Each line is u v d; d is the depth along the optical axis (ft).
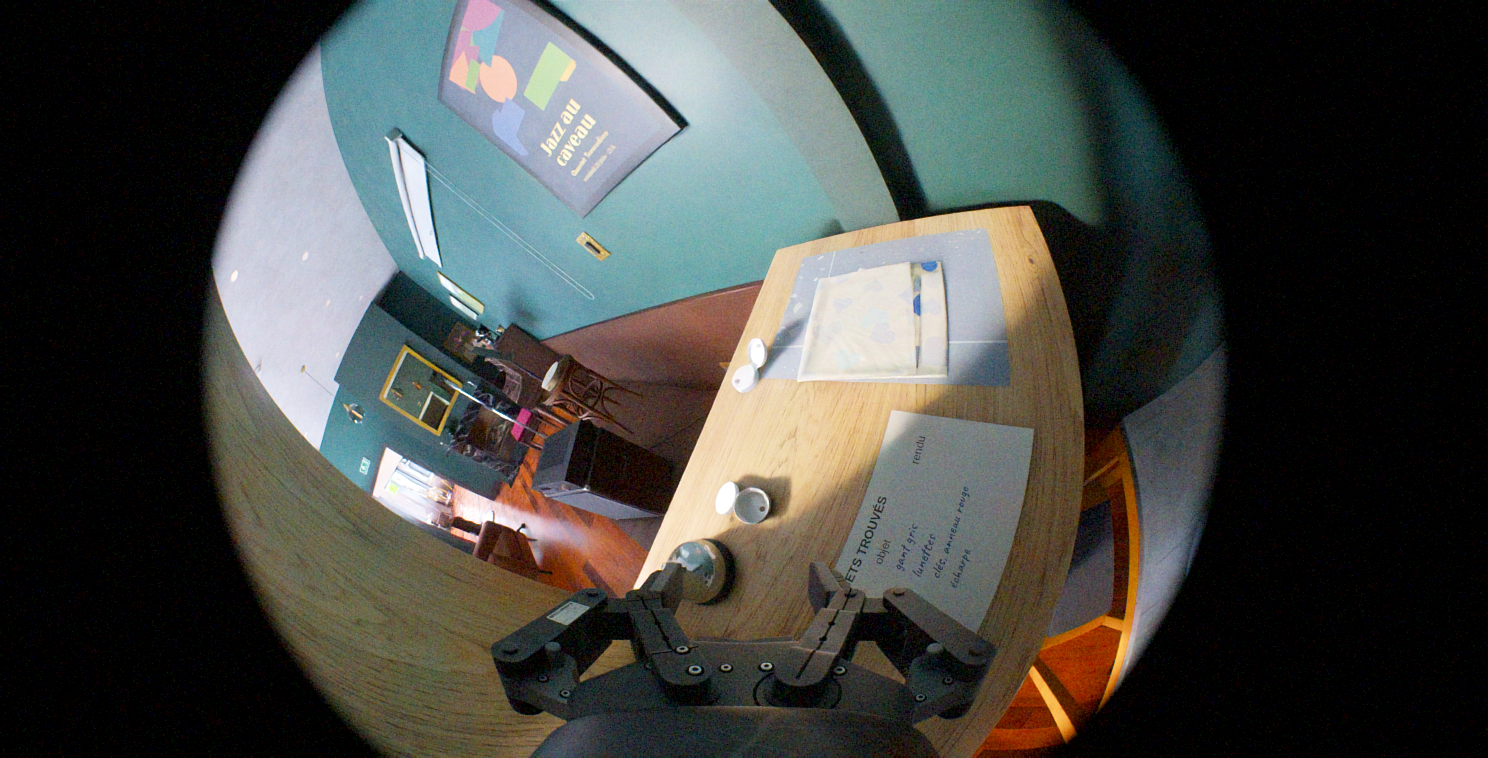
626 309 4.328
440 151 2.133
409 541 0.530
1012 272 0.811
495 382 13.990
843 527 0.848
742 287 2.770
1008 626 0.353
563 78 1.257
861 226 1.510
